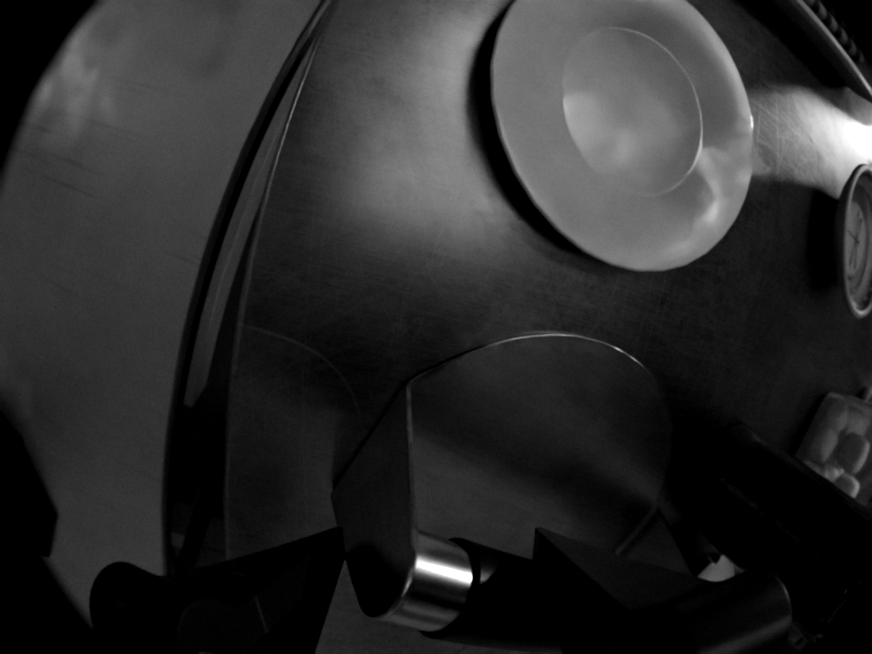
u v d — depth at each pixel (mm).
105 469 235
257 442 141
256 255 126
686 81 137
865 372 246
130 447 238
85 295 206
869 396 242
